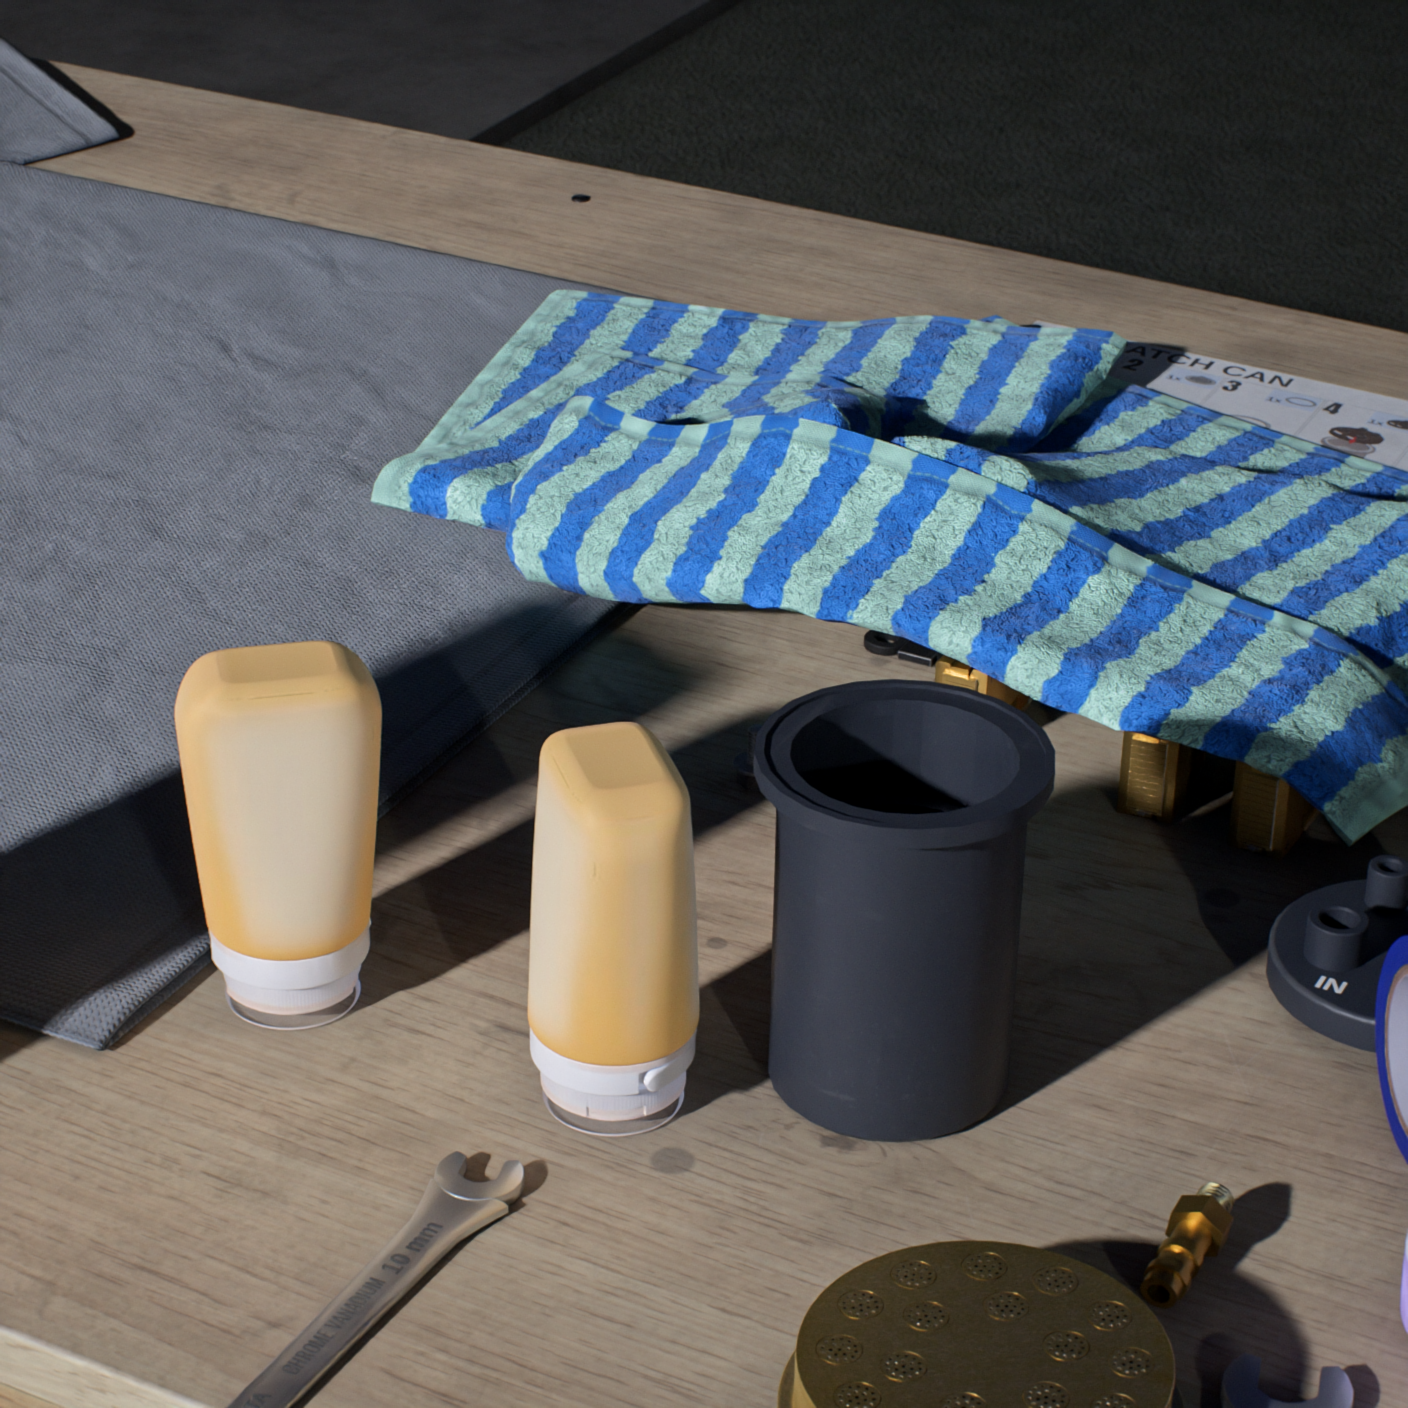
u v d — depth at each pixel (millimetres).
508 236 1457
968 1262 829
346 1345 834
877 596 1087
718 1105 927
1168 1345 803
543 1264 867
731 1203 890
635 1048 895
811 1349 800
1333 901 987
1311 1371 835
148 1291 855
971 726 913
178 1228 877
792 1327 848
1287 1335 847
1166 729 1032
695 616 1166
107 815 1041
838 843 873
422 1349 838
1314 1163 908
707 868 1030
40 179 1497
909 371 1302
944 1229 882
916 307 1398
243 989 950
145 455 1258
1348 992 947
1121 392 1318
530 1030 914
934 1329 807
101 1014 948
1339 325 1391
